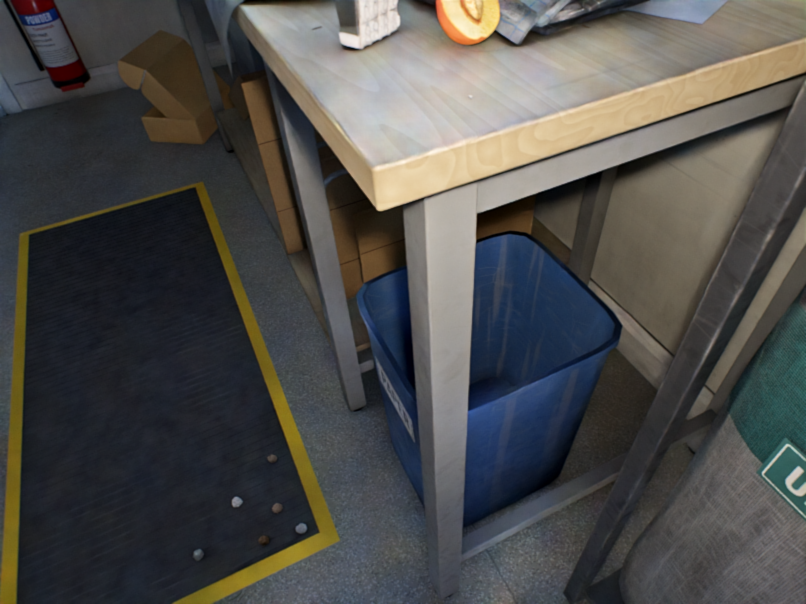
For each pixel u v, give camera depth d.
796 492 0.452
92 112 2.389
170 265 1.632
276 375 1.330
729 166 0.893
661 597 0.725
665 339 1.179
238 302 1.507
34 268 1.659
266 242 1.691
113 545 1.058
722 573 0.580
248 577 1.006
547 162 0.389
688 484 0.606
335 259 0.923
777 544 0.492
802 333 0.415
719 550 0.578
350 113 0.340
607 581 0.897
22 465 1.191
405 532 1.050
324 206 0.845
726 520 0.554
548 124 0.328
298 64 0.397
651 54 0.376
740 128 0.853
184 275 1.598
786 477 0.456
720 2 0.435
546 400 0.815
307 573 1.007
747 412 0.489
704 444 0.576
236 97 1.828
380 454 1.167
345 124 0.331
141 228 1.770
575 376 0.803
